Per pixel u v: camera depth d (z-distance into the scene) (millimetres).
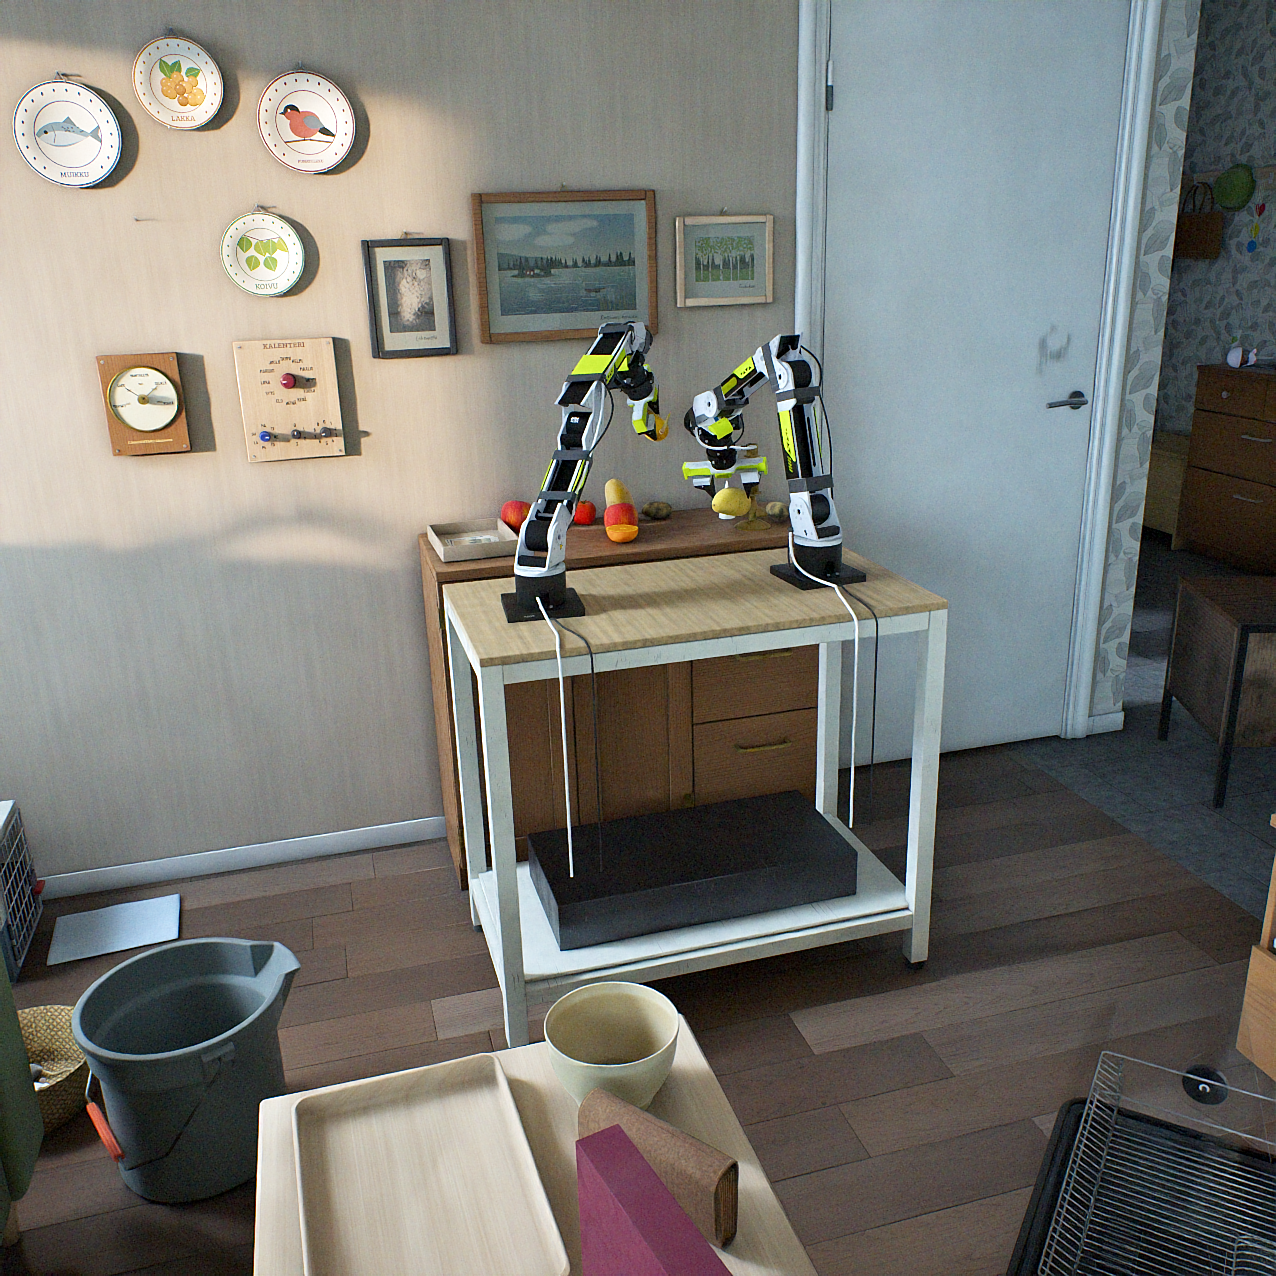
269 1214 1256
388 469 2671
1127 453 3211
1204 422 5123
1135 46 2847
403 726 2870
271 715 2770
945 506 3105
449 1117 1379
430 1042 2213
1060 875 2717
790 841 2401
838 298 2847
